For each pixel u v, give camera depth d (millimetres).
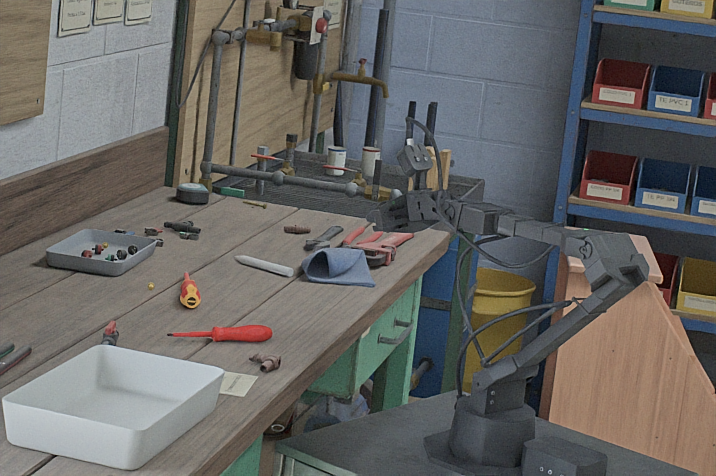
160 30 3777
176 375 2331
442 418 2766
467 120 5555
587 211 5112
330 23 4997
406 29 5571
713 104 4981
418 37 5564
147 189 3724
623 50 5384
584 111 5074
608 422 4529
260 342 2667
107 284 2919
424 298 4885
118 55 3560
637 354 4492
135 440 2039
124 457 2047
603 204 5097
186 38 3842
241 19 4170
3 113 3006
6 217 3029
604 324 4489
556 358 4527
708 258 5399
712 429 4501
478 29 5504
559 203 5131
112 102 3561
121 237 3182
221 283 3010
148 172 3714
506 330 5266
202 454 2141
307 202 4225
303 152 4841
